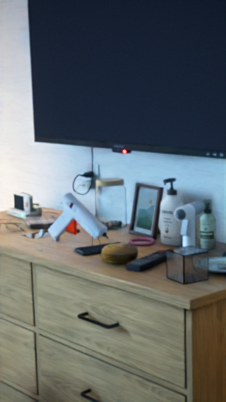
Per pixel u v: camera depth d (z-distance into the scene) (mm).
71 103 2518
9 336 2352
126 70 2285
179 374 1771
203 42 2033
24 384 2324
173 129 2168
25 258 2183
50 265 2089
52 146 2865
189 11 2056
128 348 1904
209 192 2277
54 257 2111
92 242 2216
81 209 2226
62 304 2102
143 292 1801
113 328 1940
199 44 2045
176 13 2094
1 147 3145
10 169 3116
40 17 2582
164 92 2174
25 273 2227
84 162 2727
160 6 2137
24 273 2232
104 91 2378
